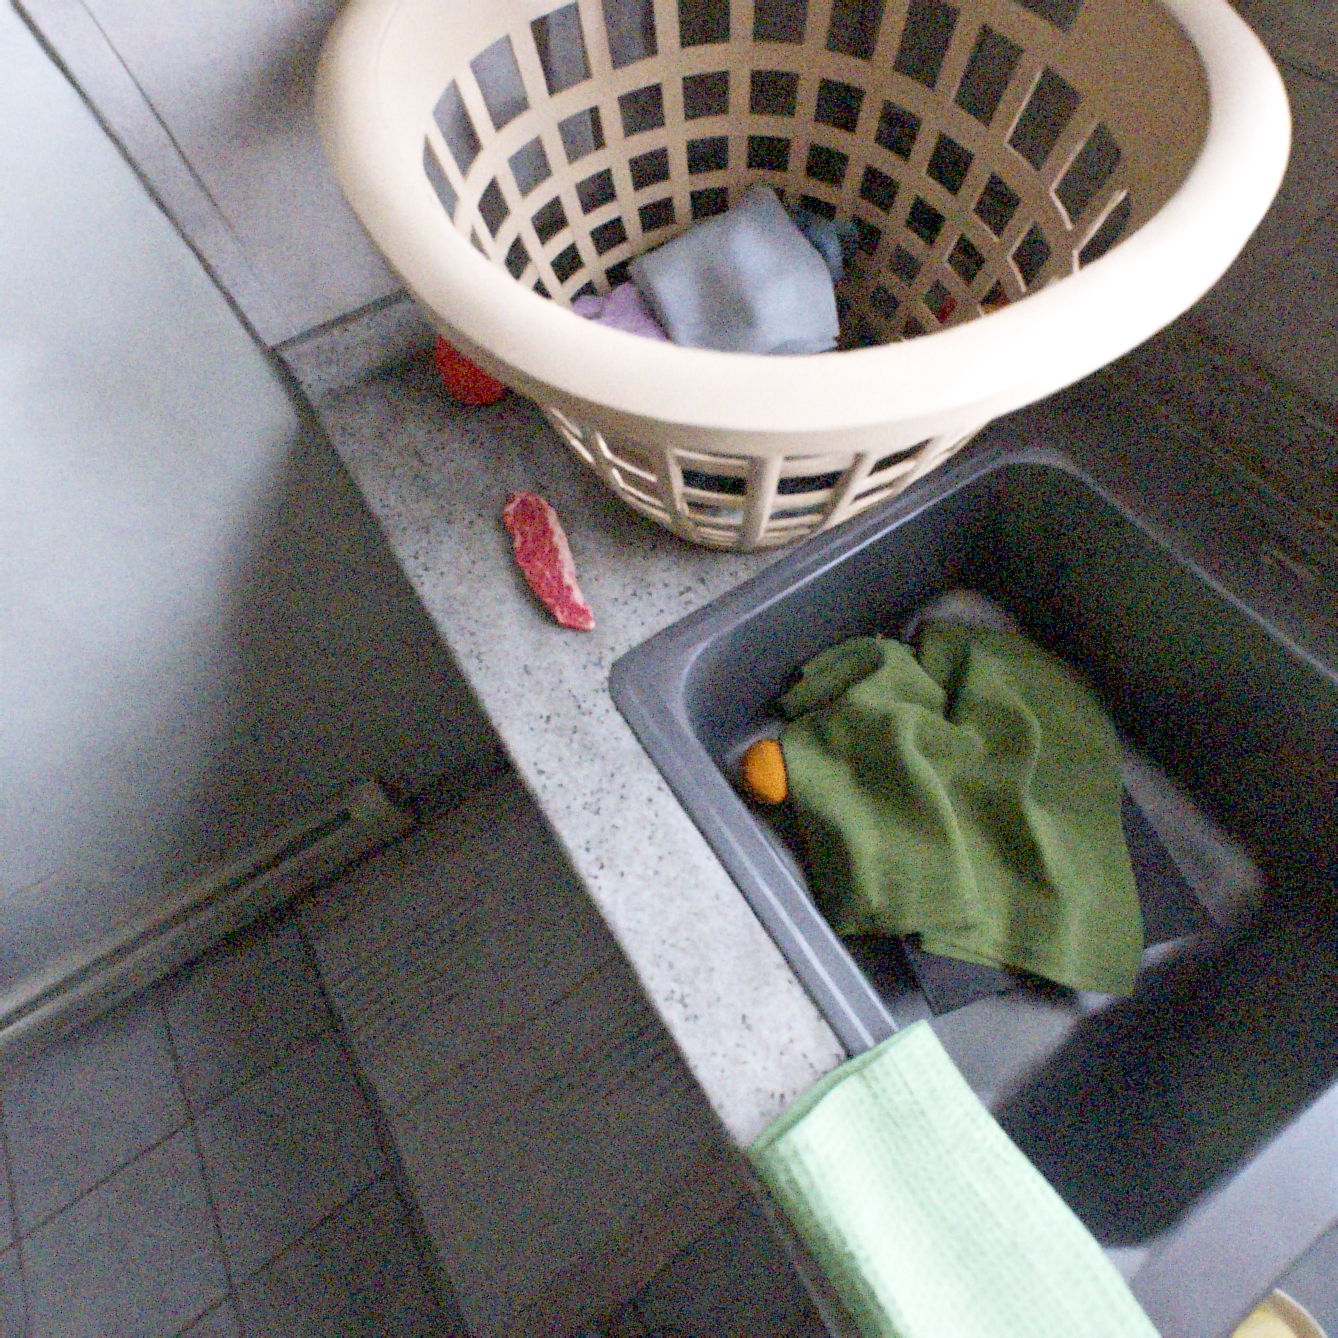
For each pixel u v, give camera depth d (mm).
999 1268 365
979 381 276
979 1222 372
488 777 1447
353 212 347
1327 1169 384
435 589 562
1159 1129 445
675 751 495
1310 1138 390
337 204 549
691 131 578
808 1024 421
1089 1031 575
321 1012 1273
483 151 495
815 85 546
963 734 610
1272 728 550
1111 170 562
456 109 546
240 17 450
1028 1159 494
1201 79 352
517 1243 1117
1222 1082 448
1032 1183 382
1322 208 473
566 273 691
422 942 1311
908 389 273
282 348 601
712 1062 415
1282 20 449
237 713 944
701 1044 419
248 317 575
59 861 975
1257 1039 464
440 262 314
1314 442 529
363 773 1251
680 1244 1102
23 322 510
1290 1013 468
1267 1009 486
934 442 396
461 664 534
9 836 888
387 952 1306
